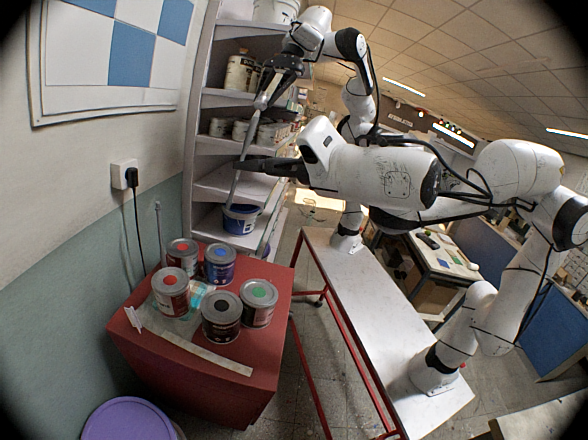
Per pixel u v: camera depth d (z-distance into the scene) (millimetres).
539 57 976
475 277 1356
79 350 386
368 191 268
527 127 2581
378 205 280
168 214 819
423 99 4825
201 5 486
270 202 1460
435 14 1308
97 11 205
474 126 4804
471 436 837
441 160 256
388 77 4203
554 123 1781
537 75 1214
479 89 2451
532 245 320
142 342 444
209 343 511
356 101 673
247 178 1063
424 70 2888
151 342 455
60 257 329
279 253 2355
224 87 697
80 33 201
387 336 726
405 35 1997
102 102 329
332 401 1101
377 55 3092
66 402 308
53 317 308
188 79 636
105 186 440
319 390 1159
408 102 3433
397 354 656
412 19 1574
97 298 467
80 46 216
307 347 1441
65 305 347
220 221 1117
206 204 1136
